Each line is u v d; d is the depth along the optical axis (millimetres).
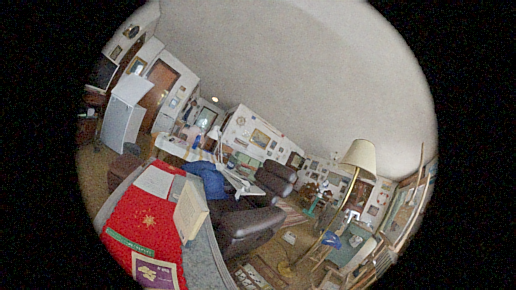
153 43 894
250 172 3605
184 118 3820
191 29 852
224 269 200
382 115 834
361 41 312
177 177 638
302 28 587
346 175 3756
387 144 1121
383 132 1038
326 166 4802
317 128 2696
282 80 1672
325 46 666
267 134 4587
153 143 853
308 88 1527
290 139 5301
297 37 737
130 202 191
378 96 683
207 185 953
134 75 684
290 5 345
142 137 1718
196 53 1580
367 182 2725
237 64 1697
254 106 3500
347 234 752
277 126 4393
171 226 269
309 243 1192
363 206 2460
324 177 4642
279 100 2405
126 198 184
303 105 2089
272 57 1237
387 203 1561
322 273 476
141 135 1750
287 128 4013
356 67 636
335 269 487
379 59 305
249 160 3973
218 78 2526
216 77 2503
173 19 497
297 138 4546
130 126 848
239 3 418
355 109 1225
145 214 216
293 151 5421
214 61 1783
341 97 1238
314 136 3326
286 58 1147
